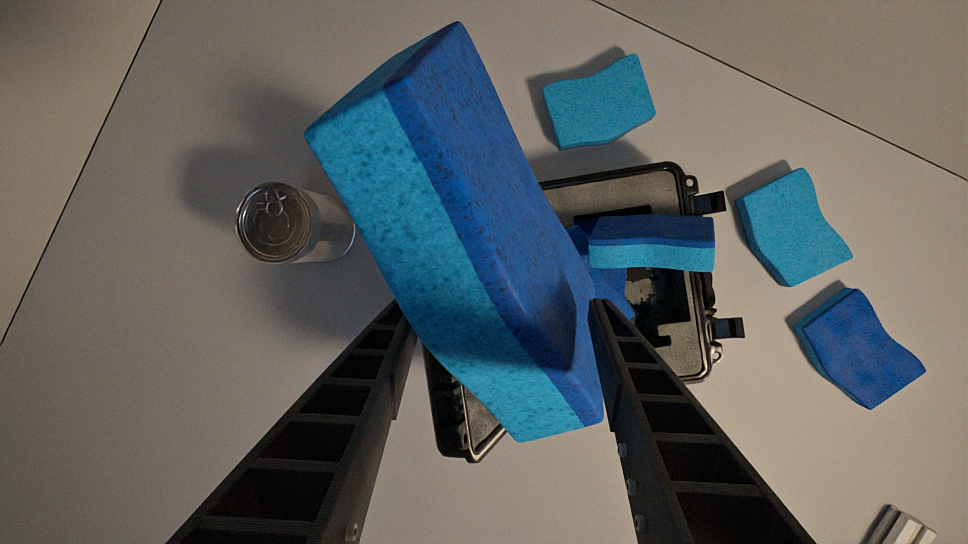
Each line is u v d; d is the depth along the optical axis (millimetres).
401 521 616
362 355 118
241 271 635
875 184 548
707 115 567
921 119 481
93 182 657
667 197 514
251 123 630
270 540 74
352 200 115
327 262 618
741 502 84
